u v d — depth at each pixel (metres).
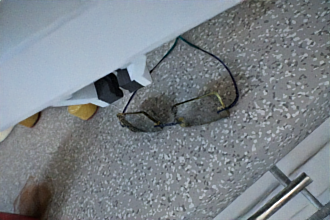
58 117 0.405
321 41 0.186
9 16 0.073
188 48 0.276
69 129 0.367
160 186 0.223
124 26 0.089
